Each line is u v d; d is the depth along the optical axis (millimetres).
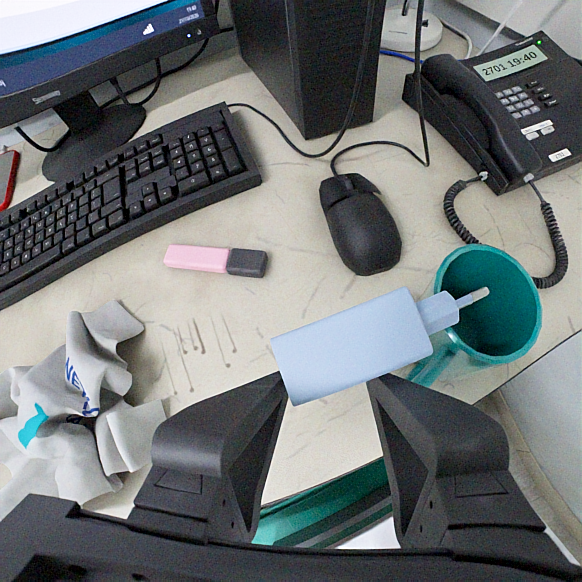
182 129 356
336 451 229
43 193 351
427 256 283
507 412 795
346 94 307
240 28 380
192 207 324
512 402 769
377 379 118
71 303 308
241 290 290
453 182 315
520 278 175
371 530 268
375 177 325
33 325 304
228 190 323
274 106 394
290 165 344
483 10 403
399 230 297
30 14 270
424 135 247
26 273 304
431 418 74
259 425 96
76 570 51
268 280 291
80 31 287
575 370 517
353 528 298
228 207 329
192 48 506
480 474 58
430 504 61
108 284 311
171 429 72
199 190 319
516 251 275
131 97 468
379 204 274
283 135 360
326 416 240
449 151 334
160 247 320
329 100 308
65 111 390
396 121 361
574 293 250
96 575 50
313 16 216
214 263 289
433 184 315
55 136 459
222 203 333
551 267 264
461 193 308
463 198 305
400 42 423
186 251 298
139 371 270
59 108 382
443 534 51
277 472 227
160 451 68
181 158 331
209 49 522
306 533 573
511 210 294
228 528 67
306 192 326
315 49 246
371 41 252
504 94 308
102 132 409
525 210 292
